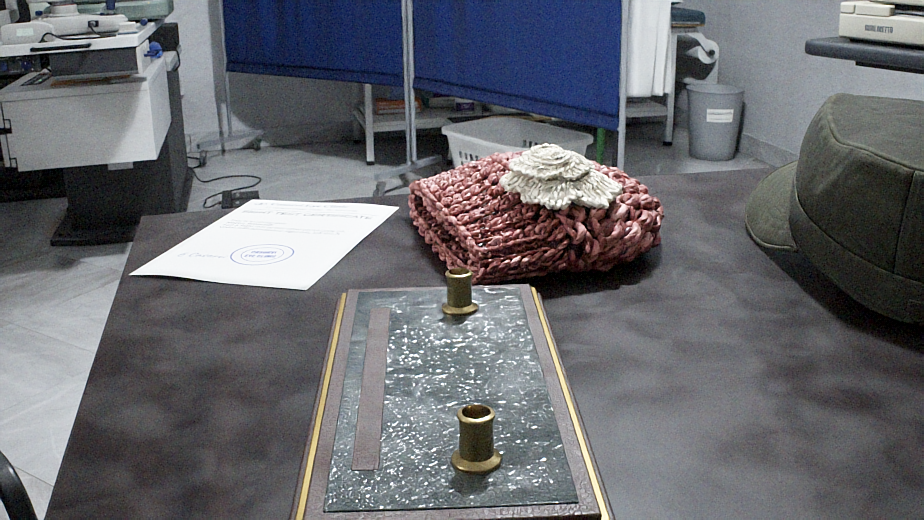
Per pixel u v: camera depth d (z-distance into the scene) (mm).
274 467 413
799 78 3783
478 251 608
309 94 4552
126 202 3191
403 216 789
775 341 533
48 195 3716
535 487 364
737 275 640
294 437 438
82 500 385
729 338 539
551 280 637
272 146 4573
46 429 1887
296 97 4541
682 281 630
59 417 1938
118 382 494
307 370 508
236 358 523
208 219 792
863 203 552
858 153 560
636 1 2817
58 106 2573
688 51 4432
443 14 3267
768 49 3994
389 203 829
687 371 499
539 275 629
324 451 394
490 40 3079
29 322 2451
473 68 3188
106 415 458
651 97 4997
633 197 657
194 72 4377
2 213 3521
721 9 4361
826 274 591
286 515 377
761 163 4093
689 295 605
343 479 372
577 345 534
